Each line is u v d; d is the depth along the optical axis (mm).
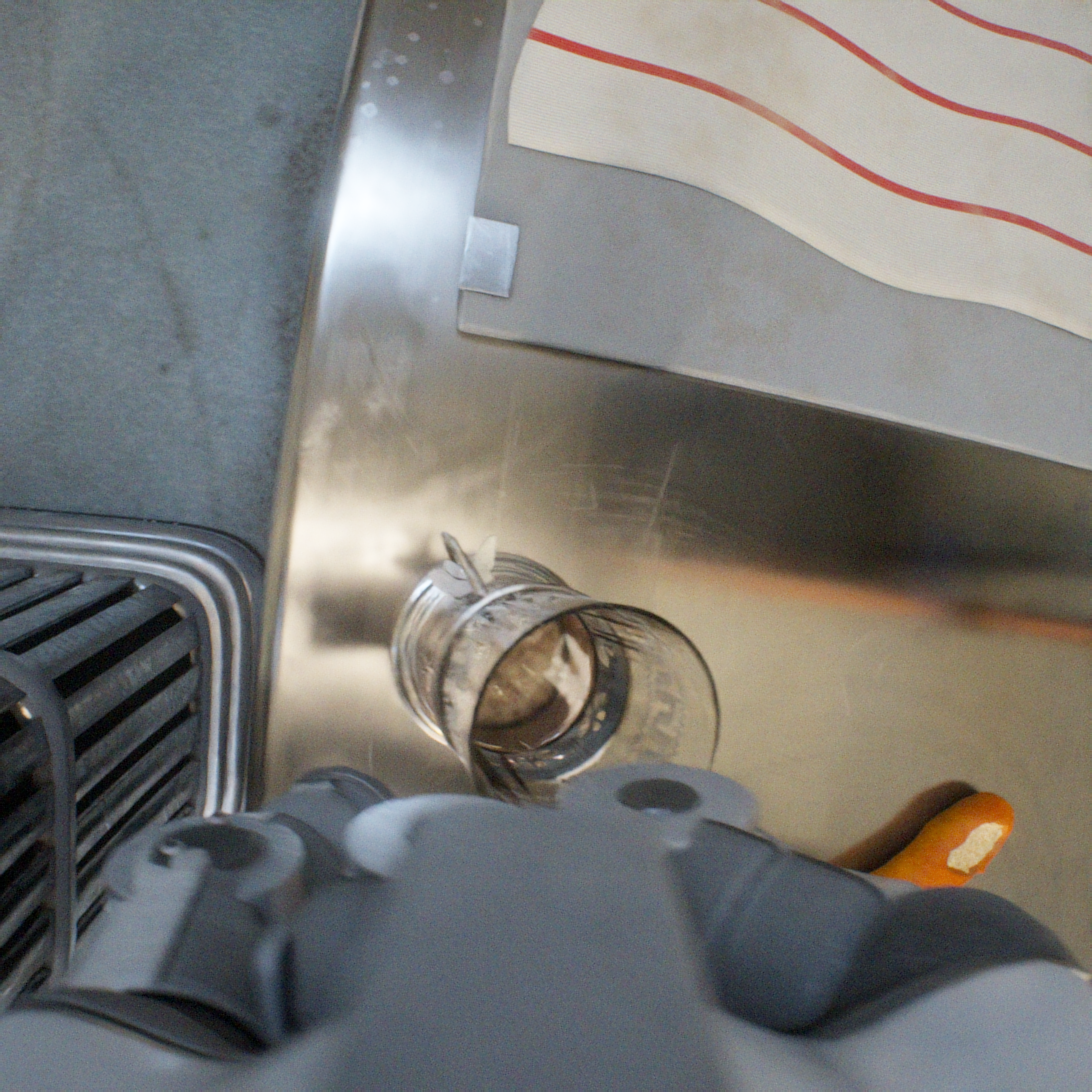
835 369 343
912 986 52
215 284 1107
